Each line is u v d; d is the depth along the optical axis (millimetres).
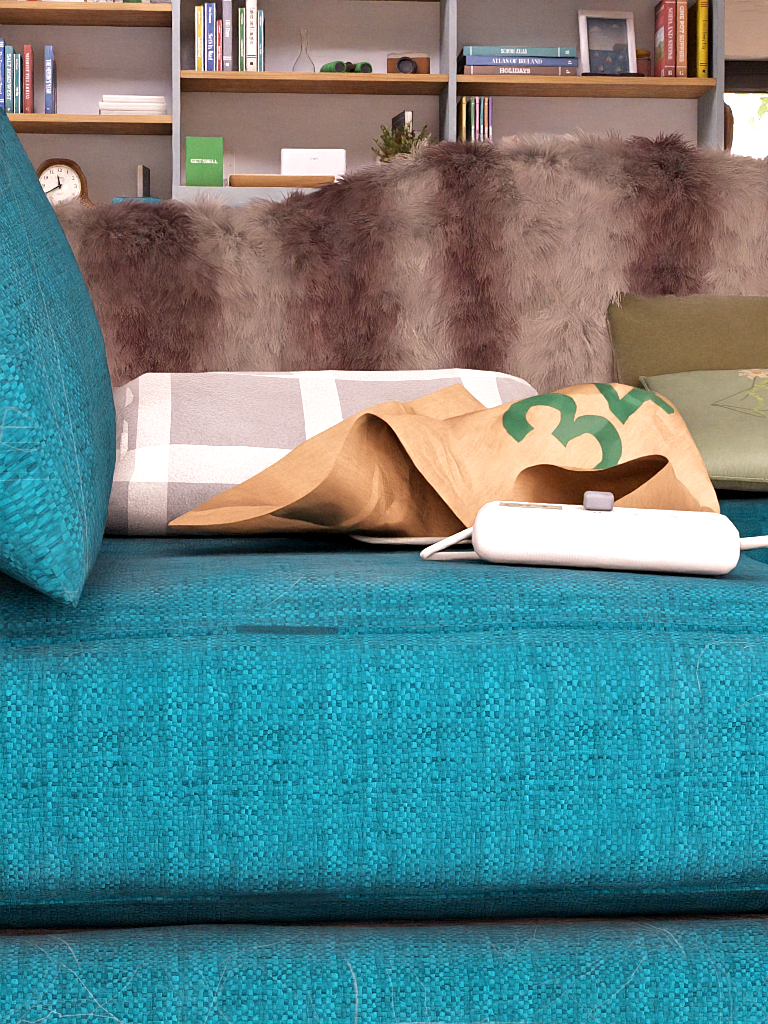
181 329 3322
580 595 1049
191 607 1035
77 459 1002
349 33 7160
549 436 1327
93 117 6841
